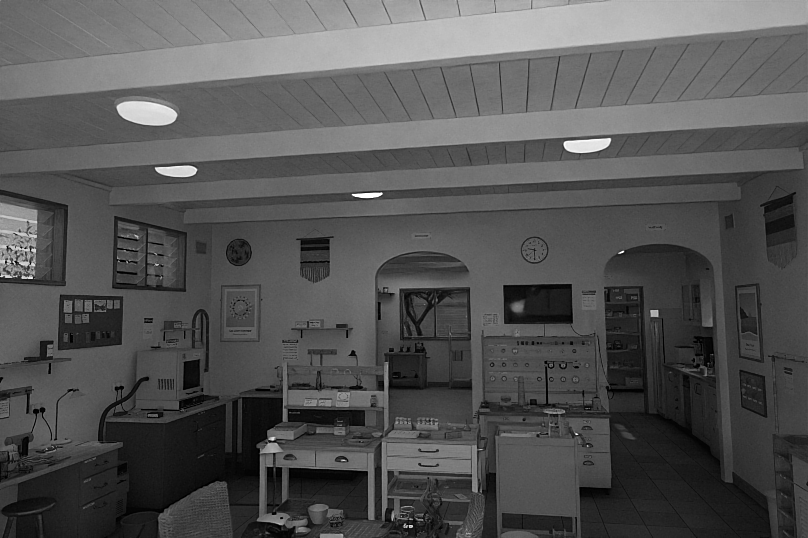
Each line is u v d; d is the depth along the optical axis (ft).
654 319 30.476
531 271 20.576
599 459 17.725
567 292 20.083
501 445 12.831
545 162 14.879
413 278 44.072
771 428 15.886
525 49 7.248
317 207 20.158
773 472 15.835
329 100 10.389
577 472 12.470
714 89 10.073
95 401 16.495
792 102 10.238
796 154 13.762
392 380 43.631
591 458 17.772
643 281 31.812
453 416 30.971
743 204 17.408
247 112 10.966
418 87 9.828
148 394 17.803
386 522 9.016
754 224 16.648
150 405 17.761
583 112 10.922
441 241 21.284
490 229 20.974
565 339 20.097
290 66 7.847
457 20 7.447
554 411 12.967
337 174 15.940
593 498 17.430
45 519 13.518
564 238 20.448
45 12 7.243
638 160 14.443
